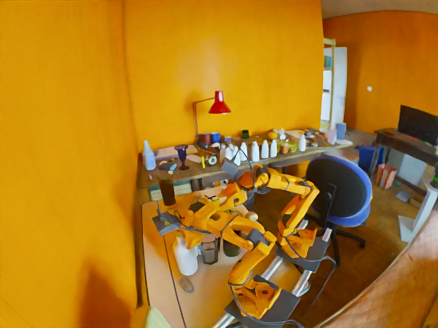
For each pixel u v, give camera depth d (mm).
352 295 978
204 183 1405
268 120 2100
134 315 176
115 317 278
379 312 459
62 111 280
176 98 1675
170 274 547
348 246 1404
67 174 277
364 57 2522
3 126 116
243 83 1839
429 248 617
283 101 2077
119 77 1050
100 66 583
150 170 1371
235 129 2000
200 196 917
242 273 358
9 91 121
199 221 381
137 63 1437
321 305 979
